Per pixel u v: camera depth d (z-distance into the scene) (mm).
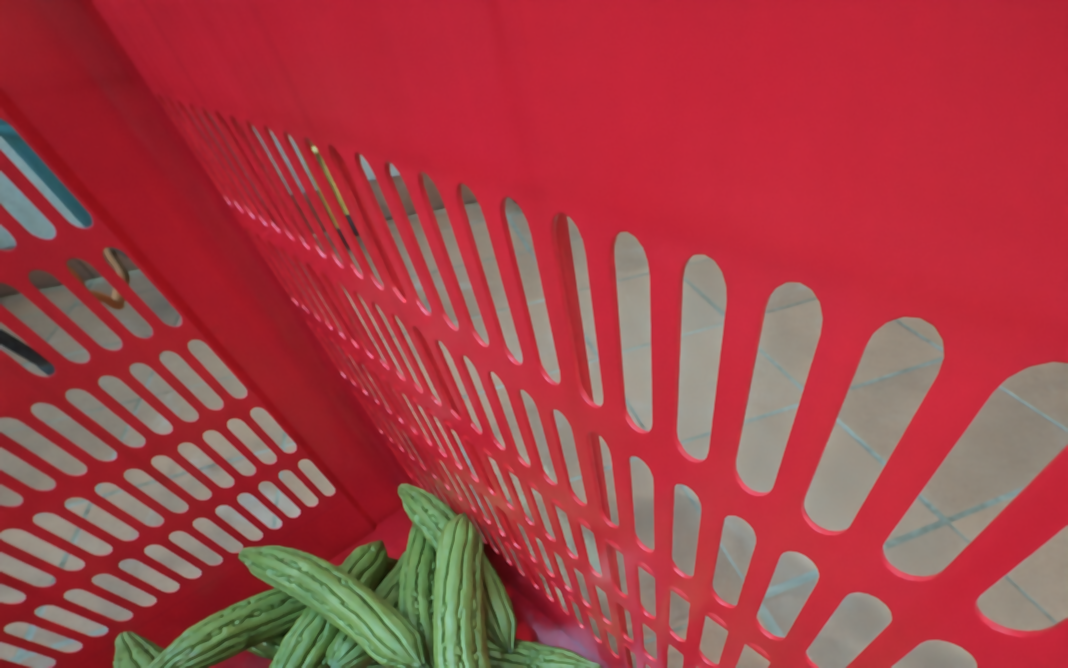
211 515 341
